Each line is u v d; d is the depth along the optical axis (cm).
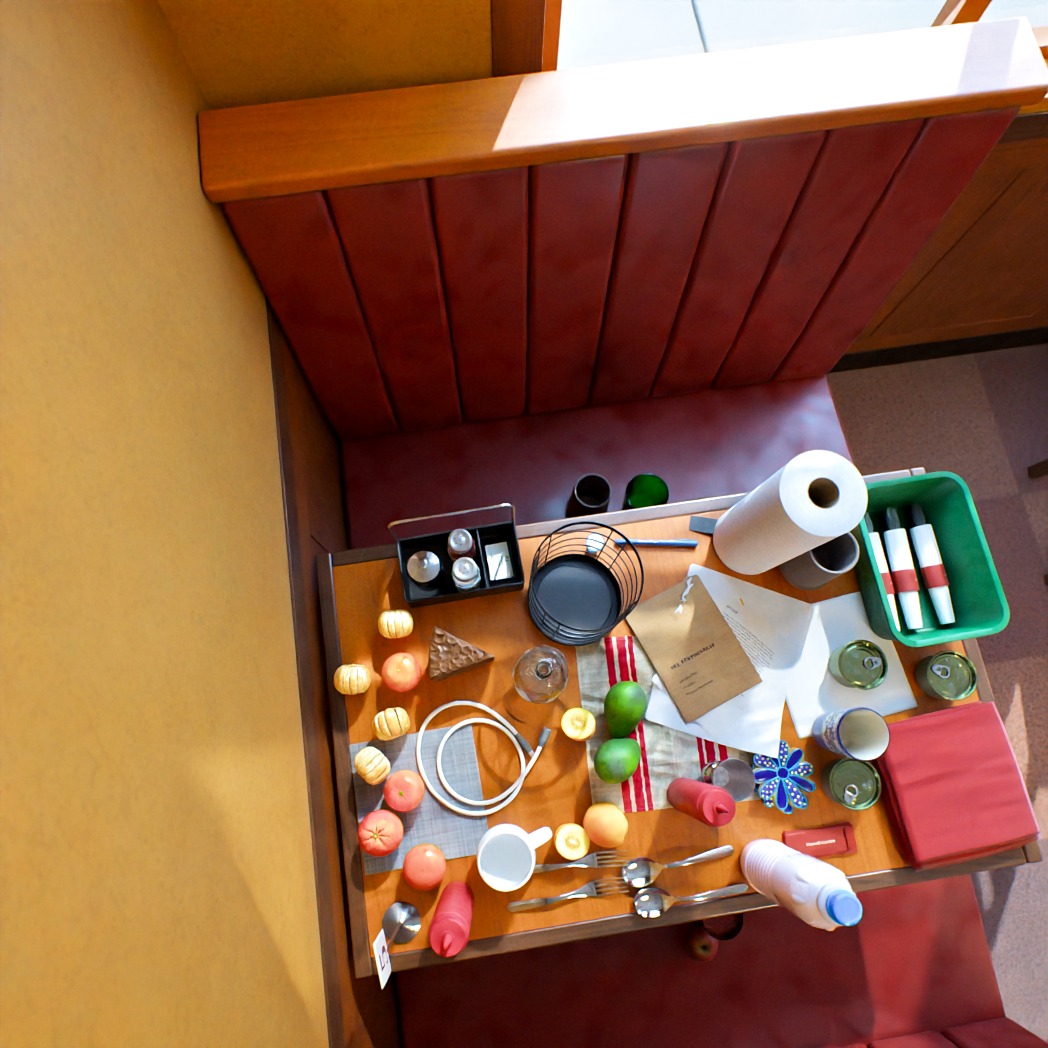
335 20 79.9
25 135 46.0
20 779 36.6
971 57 84.3
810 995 117.5
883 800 95.6
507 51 86.4
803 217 99.6
